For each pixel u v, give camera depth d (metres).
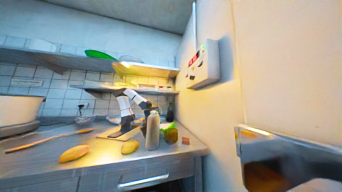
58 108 0.749
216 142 0.300
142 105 0.445
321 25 0.085
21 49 0.531
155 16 0.976
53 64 0.715
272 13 0.123
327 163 0.069
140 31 1.075
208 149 0.330
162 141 0.381
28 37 0.772
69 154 0.249
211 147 0.324
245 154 0.129
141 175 0.282
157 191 0.533
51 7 0.857
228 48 0.274
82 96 0.809
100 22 0.961
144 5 0.867
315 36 0.088
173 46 1.171
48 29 0.821
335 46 0.078
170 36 1.184
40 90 0.736
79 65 0.742
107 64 0.712
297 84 0.097
